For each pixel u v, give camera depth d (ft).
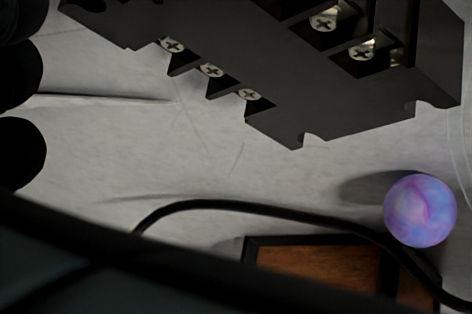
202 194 1.420
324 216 1.379
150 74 1.018
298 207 1.388
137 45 0.742
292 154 1.173
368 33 0.650
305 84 0.751
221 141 1.178
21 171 0.430
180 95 1.059
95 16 0.706
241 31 0.684
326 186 1.268
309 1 0.636
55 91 1.123
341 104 0.775
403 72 0.695
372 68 0.712
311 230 1.496
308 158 1.176
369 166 1.161
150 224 1.410
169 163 1.306
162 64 0.986
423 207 1.078
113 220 1.693
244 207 1.386
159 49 0.951
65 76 1.070
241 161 1.237
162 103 1.060
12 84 0.377
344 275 1.435
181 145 1.223
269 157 1.201
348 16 0.670
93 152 1.326
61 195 1.596
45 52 1.014
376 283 1.380
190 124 1.142
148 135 1.210
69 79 1.077
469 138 1.013
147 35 0.720
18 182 0.429
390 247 1.298
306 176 1.245
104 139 1.261
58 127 1.251
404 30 0.697
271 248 1.561
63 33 0.958
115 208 1.606
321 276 1.462
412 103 0.773
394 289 1.360
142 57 0.978
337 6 0.657
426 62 0.698
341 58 0.712
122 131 1.215
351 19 0.675
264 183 1.309
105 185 1.479
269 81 0.759
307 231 1.506
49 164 1.429
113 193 1.516
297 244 1.523
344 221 1.362
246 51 0.714
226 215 1.508
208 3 0.652
